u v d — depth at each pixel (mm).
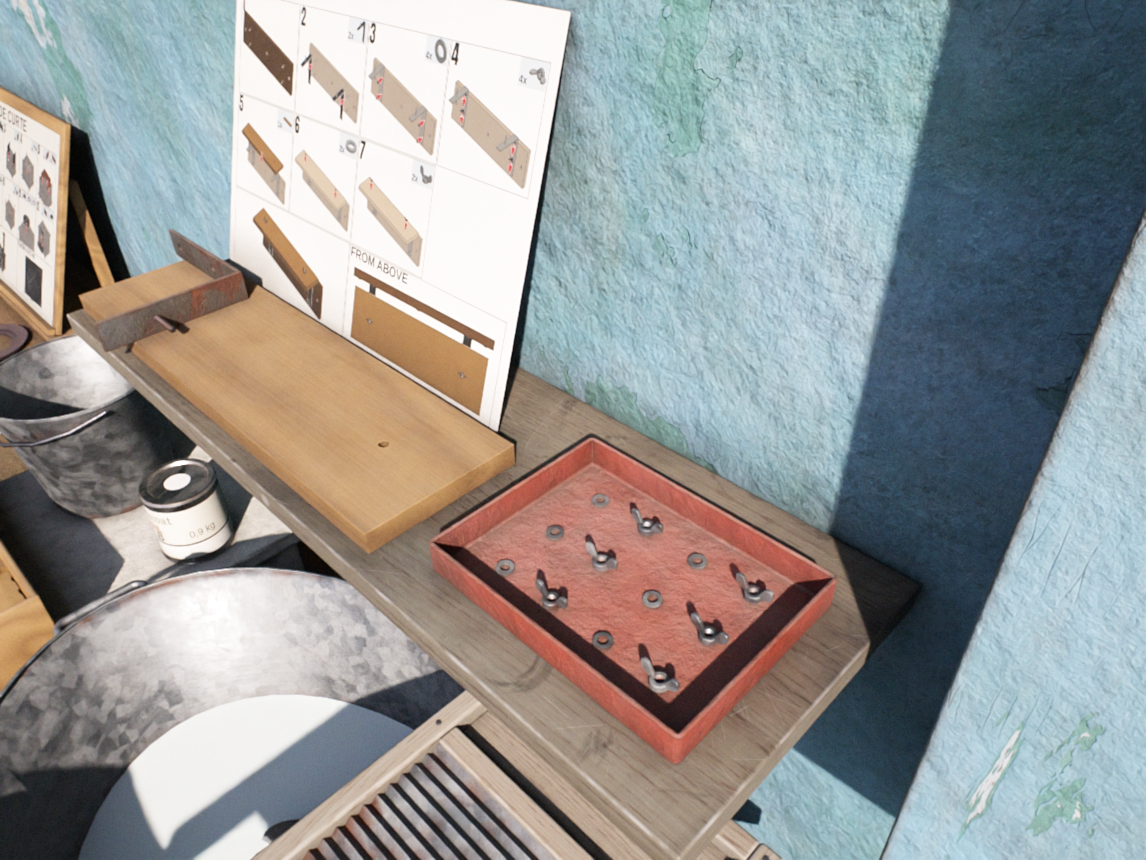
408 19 626
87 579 1186
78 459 1200
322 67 709
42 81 1343
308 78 726
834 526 561
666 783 421
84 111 1263
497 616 500
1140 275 257
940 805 424
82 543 1244
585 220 602
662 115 513
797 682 468
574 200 601
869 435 508
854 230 456
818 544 553
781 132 461
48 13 1187
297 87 739
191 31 901
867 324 476
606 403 677
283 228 797
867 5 400
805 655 482
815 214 468
